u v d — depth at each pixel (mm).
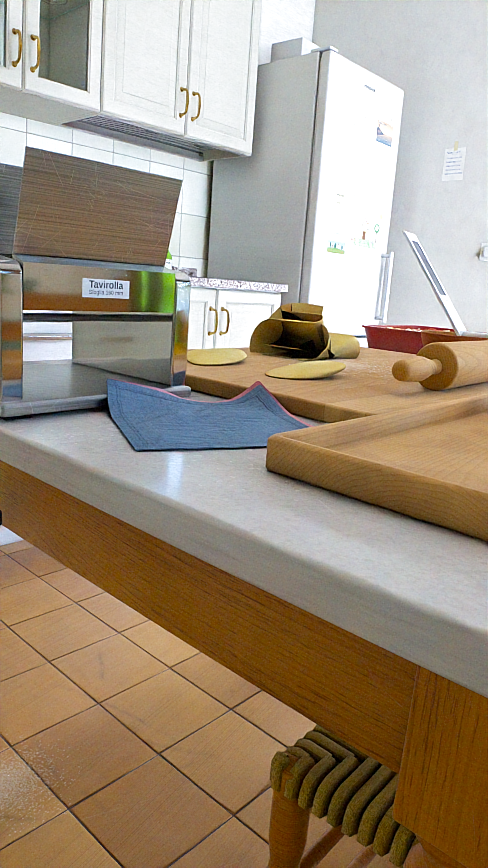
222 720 1297
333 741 604
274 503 362
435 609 251
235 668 427
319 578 287
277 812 582
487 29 2733
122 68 2206
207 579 435
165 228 599
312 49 2696
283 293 2797
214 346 2512
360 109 2688
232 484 391
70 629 1593
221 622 431
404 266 3165
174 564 458
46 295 515
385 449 482
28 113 2250
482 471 439
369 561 292
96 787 1096
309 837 1023
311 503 366
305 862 645
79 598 1750
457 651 244
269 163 2759
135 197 560
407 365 652
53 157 490
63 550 566
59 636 1557
